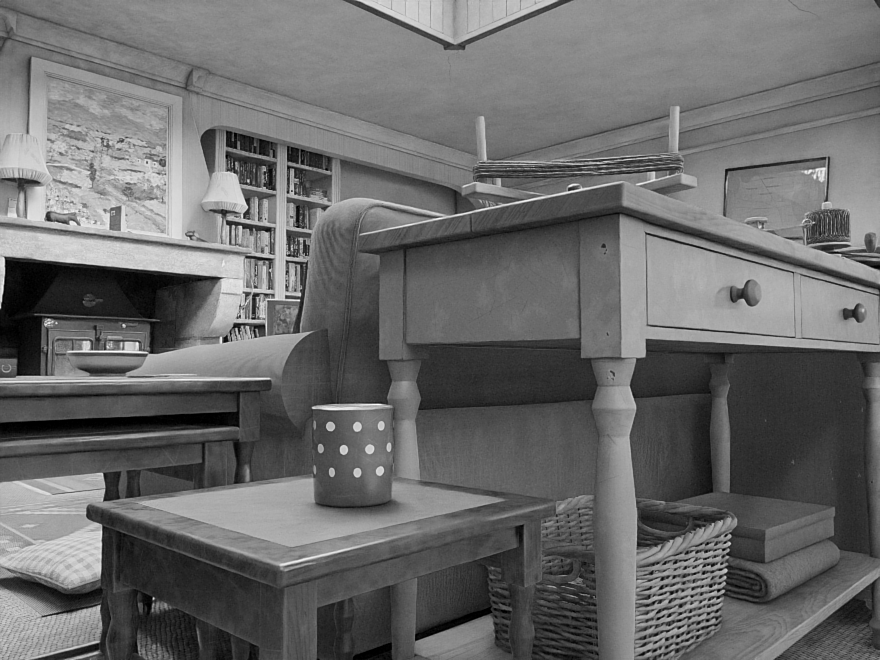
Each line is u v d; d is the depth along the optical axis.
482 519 0.650
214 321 4.884
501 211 0.826
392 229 0.959
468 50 4.865
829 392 1.647
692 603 0.988
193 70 5.109
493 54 4.927
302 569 0.503
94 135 4.692
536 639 0.983
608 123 6.324
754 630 1.066
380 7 4.249
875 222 5.091
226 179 4.967
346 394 1.161
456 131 6.548
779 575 1.196
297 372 1.117
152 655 1.434
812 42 4.720
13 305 4.853
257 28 4.544
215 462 0.890
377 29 4.561
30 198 4.368
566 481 1.486
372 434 0.695
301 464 1.119
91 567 1.748
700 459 1.920
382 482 0.702
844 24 4.466
